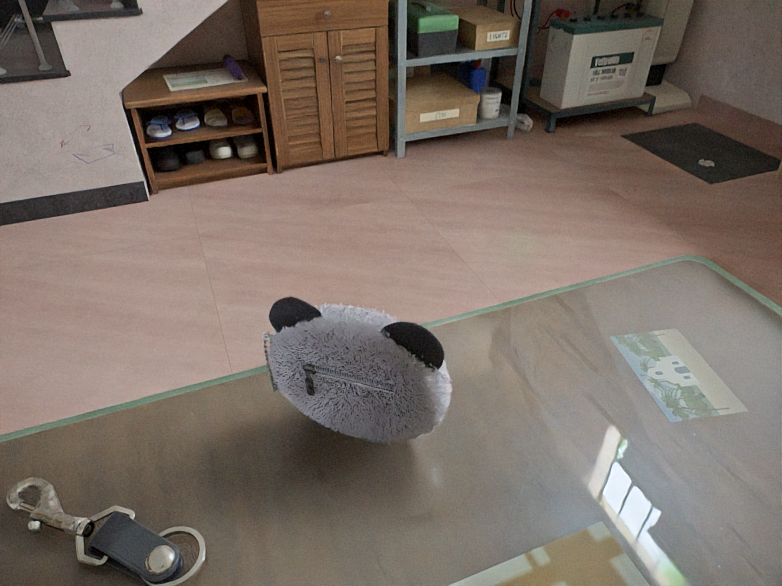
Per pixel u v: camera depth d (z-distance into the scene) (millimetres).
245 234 2027
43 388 1431
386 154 2563
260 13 2029
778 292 1762
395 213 2152
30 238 2001
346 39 2193
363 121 2416
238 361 1511
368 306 1700
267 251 1939
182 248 1952
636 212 2164
